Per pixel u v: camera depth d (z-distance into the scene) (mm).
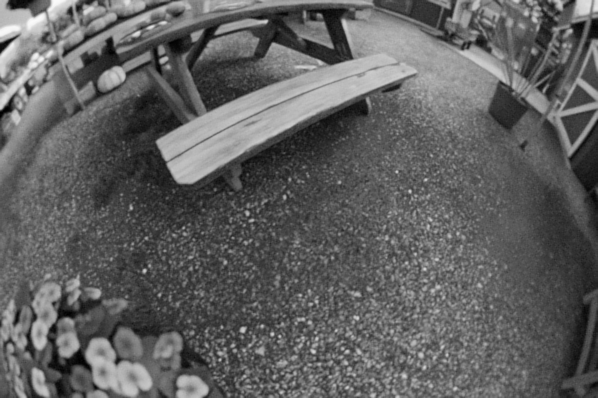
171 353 273
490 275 840
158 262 825
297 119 774
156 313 705
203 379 290
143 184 1042
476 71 2609
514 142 1536
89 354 177
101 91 1620
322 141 1265
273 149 1208
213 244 894
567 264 833
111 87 1626
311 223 975
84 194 978
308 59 1943
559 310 660
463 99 1832
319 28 2716
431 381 596
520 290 781
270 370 640
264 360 659
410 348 684
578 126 1454
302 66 1814
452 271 862
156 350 272
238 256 873
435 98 1723
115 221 907
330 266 873
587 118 1187
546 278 800
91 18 1038
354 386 612
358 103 1441
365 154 1228
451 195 1106
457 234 962
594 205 1231
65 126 1400
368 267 873
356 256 896
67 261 738
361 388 606
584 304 605
